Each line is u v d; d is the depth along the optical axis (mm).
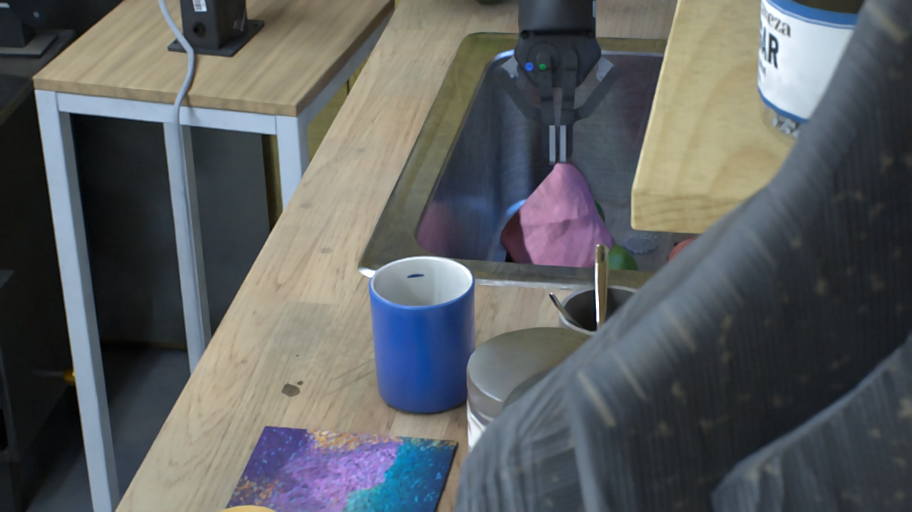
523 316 1675
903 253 335
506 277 1725
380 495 1456
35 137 2862
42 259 2916
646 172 871
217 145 3138
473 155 2050
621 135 2181
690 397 340
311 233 1813
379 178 1905
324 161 1940
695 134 902
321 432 1529
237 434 1535
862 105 323
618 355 347
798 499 329
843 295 337
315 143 3143
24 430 2890
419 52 2164
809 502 328
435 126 1994
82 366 2449
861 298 338
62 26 3088
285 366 1618
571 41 1969
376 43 2419
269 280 1741
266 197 3167
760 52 892
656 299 387
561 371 410
